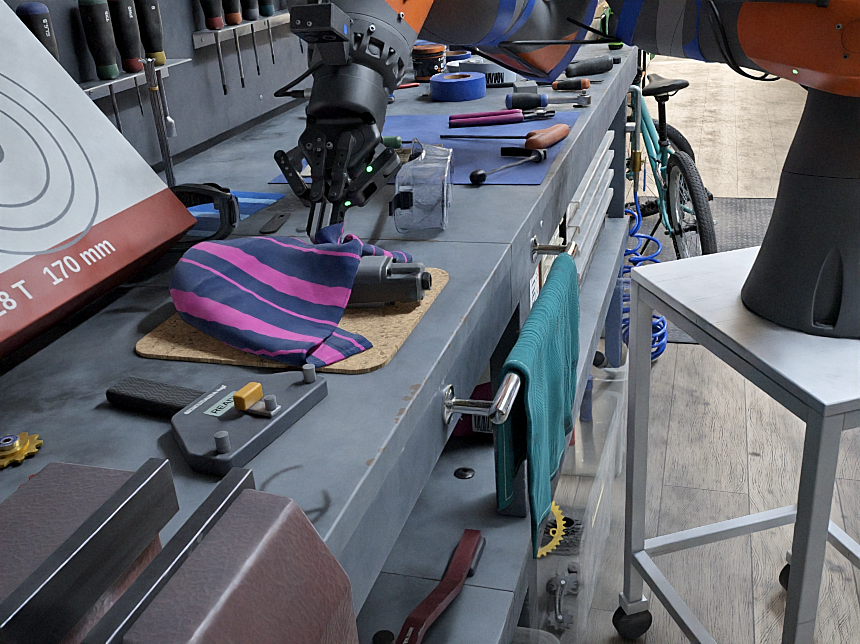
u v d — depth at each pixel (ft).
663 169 10.095
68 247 2.564
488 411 2.359
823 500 3.344
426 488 4.449
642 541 5.113
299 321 2.457
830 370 3.383
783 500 6.538
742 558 5.998
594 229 6.666
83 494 1.180
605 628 5.505
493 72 5.933
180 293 2.511
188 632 0.939
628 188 14.047
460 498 4.351
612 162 7.901
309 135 2.812
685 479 6.862
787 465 6.934
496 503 4.194
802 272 3.669
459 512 4.249
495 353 3.851
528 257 3.427
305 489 1.809
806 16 3.227
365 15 2.773
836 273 3.609
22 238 2.458
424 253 3.049
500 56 3.843
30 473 1.943
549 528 6.306
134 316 2.721
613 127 7.772
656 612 5.598
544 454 2.841
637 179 7.922
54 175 2.676
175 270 2.567
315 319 2.467
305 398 2.079
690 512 6.488
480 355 2.768
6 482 1.917
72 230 2.610
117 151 2.946
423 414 2.225
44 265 2.464
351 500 1.771
